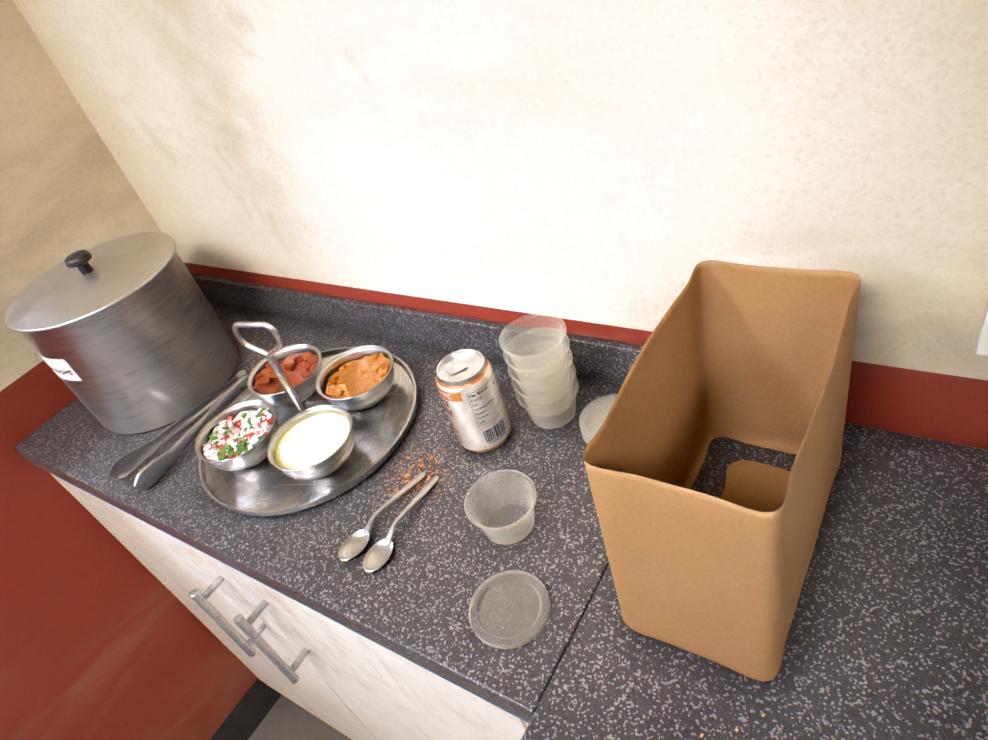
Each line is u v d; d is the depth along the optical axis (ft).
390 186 2.685
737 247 2.071
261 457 2.787
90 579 3.956
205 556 2.929
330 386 2.911
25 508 3.596
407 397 2.948
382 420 2.874
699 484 2.243
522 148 2.236
